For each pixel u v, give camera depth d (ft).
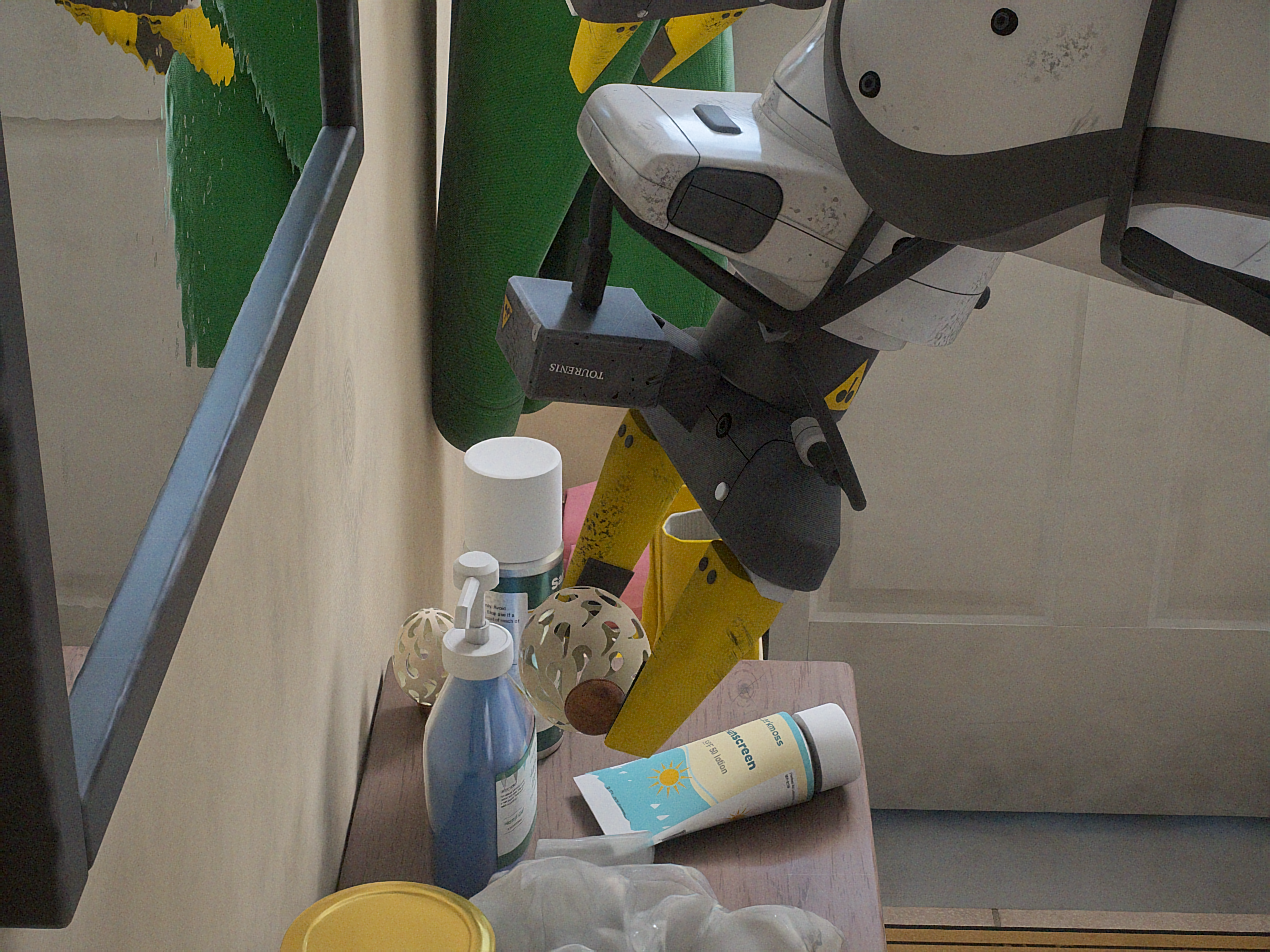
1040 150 1.740
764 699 4.315
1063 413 7.745
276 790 3.233
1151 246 1.696
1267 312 1.625
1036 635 8.108
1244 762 8.325
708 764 3.940
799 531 2.234
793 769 3.932
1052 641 8.117
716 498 2.298
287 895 3.347
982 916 8.008
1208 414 7.725
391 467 4.520
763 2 3.951
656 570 5.970
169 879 2.535
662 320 2.329
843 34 1.838
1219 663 8.143
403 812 3.979
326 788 3.719
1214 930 7.951
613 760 4.129
